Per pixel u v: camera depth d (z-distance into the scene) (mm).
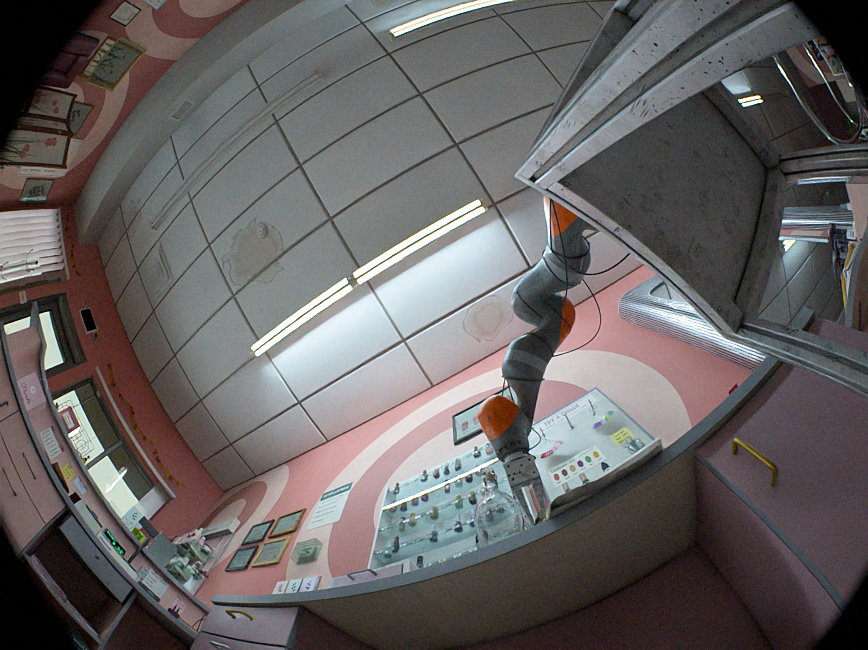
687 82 82
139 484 3084
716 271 364
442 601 467
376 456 2063
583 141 200
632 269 2543
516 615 491
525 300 960
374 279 2549
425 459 1709
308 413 2825
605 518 422
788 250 942
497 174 2362
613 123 155
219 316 2588
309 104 2160
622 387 1305
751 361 799
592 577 465
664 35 64
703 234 352
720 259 359
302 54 2006
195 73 1636
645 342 1496
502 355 2563
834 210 729
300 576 1137
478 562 437
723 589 306
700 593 340
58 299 1548
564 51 2038
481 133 2282
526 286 938
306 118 2193
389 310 2608
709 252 358
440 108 2218
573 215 669
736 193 333
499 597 467
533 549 432
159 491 2173
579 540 432
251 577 1228
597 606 477
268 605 499
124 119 1614
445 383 2694
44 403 529
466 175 2364
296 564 1237
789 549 143
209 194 2309
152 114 1691
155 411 2681
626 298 1807
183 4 849
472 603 471
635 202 344
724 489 313
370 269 2482
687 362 1137
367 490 1687
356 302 2587
